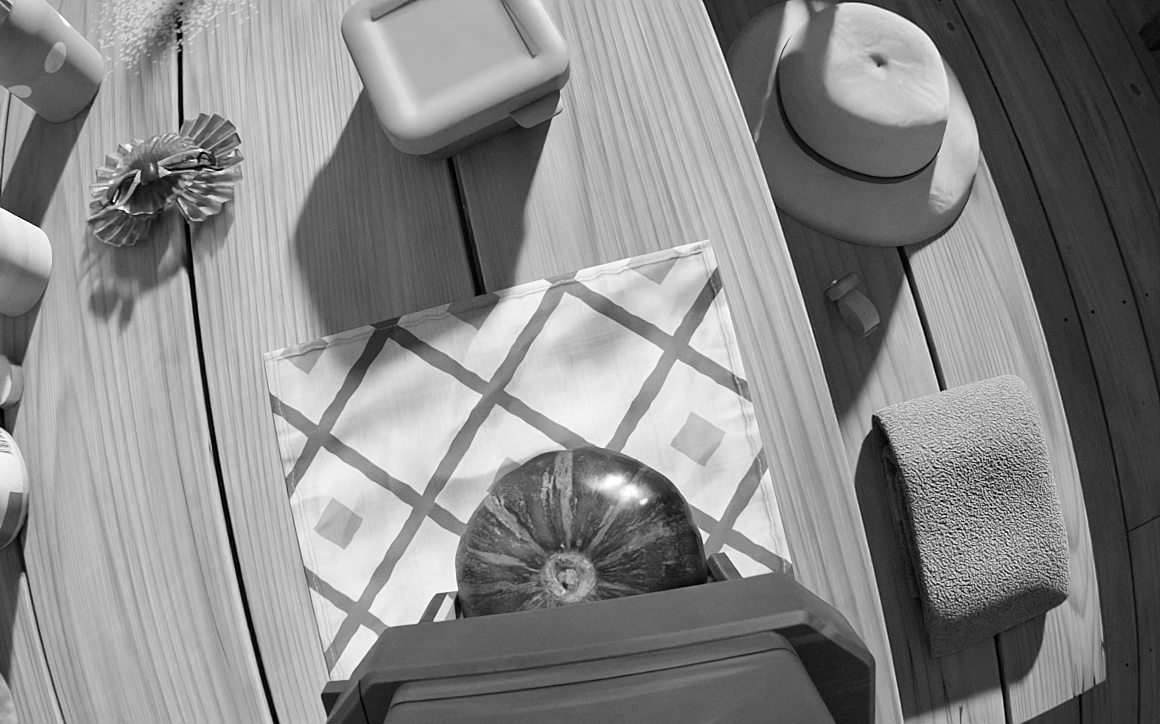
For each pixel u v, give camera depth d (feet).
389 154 1.676
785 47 2.531
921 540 2.276
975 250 2.568
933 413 2.359
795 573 1.494
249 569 1.552
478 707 0.495
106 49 1.788
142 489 1.591
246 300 1.643
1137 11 4.267
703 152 1.638
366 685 0.539
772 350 1.565
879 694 1.444
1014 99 4.192
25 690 1.528
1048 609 2.278
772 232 1.603
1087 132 4.137
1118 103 4.159
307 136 1.696
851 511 1.507
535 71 1.505
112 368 1.639
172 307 1.652
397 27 1.552
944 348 2.522
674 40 1.684
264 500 1.573
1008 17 4.284
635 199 1.629
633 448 1.548
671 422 1.551
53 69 1.561
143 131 1.732
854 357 2.536
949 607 2.246
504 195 1.646
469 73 1.523
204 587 1.551
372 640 1.515
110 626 1.546
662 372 1.568
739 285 1.589
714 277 1.592
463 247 1.635
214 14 1.772
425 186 1.659
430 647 0.570
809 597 0.588
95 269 1.682
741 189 1.621
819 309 2.567
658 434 1.549
